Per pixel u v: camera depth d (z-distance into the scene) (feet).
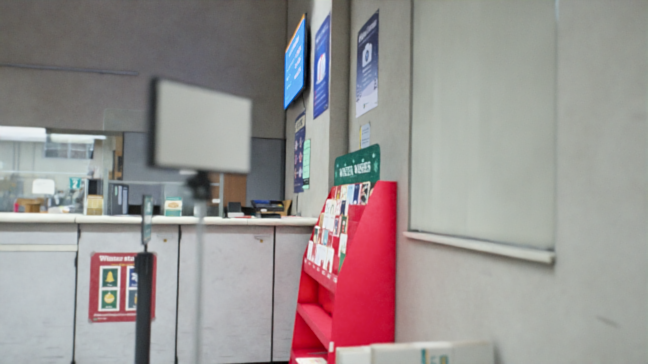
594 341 4.142
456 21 6.867
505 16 5.604
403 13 8.595
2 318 10.543
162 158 3.039
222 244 11.526
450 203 6.792
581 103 4.364
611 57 4.047
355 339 8.397
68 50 20.723
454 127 6.818
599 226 4.123
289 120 18.101
